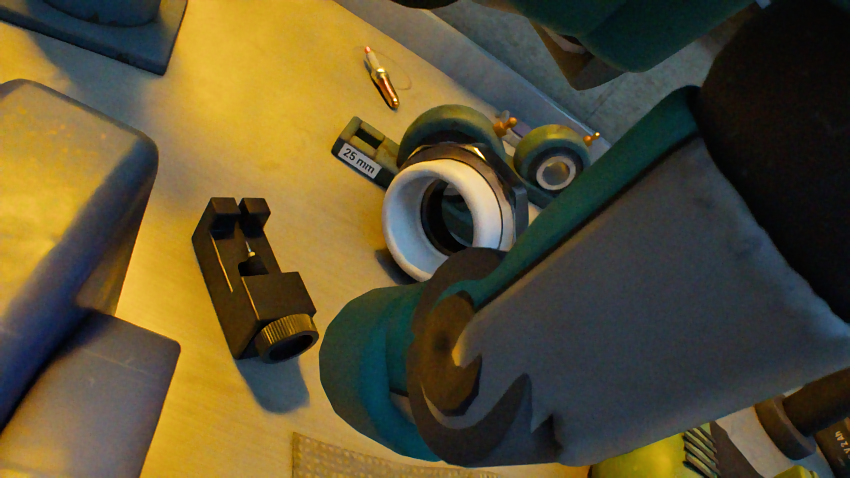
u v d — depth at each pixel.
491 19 0.545
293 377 0.195
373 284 0.260
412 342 0.060
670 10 0.055
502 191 0.243
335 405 0.079
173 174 0.228
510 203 0.242
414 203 0.280
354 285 0.251
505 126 0.309
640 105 0.591
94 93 0.230
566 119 0.586
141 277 0.183
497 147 0.307
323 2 0.500
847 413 0.398
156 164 0.060
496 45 0.562
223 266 0.189
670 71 0.562
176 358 0.056
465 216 0.333
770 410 0.434
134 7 0.261
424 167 0.245
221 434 0.162
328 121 0.343
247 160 0.266
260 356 0.174
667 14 0.055
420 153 0.266
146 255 0.191
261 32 0.376
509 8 0.067
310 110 0.339
